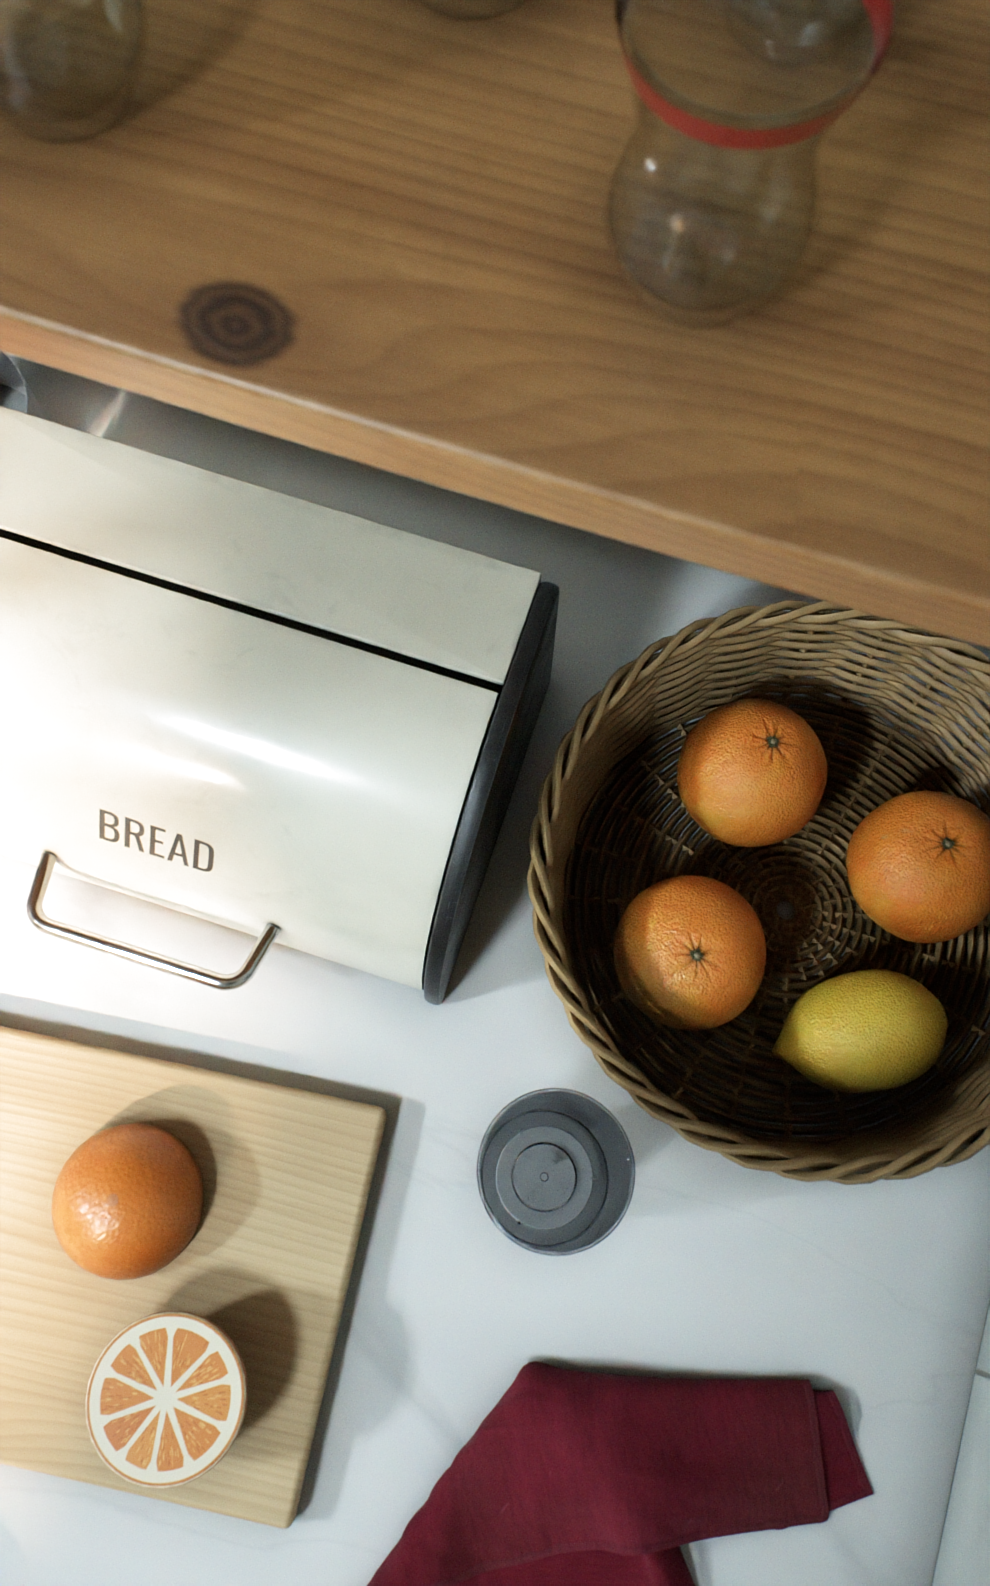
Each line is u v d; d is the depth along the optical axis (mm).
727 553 383
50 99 407
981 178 402
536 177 401
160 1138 733
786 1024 752
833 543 372
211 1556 713
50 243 394
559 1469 705
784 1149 724
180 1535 715
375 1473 723
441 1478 714
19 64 410
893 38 414
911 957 795
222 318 388
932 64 412
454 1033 781
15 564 709
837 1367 738
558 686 836
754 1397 723
